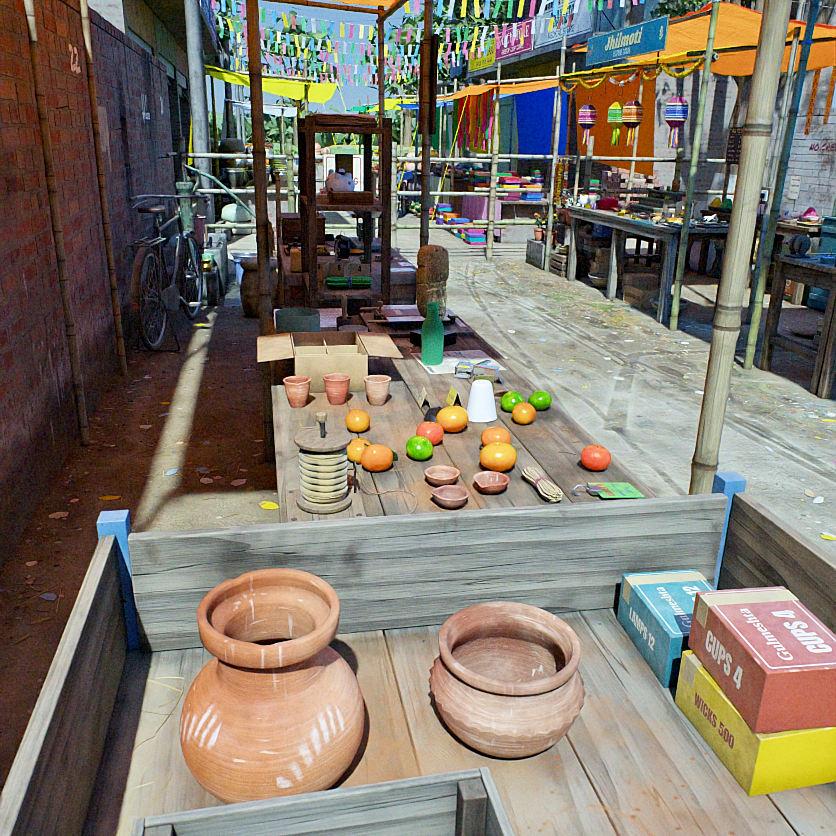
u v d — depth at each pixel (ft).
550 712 3.011
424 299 9.026
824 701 2.964
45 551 9.597
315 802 2.161
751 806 2.996
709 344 20.370
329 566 3.823
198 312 22.019
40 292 11.317
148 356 18.042
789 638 3.083
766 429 14.339
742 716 3.051
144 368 17.122
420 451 5.871
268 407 12.082
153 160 24.408
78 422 12.645
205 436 13.364
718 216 29.638
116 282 17.300
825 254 17.549
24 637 7.949
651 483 11.944
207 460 12.385
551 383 16.758
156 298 17.845
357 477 5.648
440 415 6.466
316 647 2.721
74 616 3.000
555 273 30.434
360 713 2.958
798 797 3.043
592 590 4.178
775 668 2.904
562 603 4.169
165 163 27.508
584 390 16.321
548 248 30.882
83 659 2.923
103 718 3.191
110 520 3.606
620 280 28.179
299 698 2.784
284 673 2.745
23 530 10.038
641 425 14.381
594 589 4.179
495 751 3.050
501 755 3.075
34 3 11.695
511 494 5.437
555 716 3.017
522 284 28.245
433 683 3.223
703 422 4.832
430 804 2.252
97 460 12.284
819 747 3.031
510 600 4.097
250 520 10.493
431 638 3.956
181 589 3.710
